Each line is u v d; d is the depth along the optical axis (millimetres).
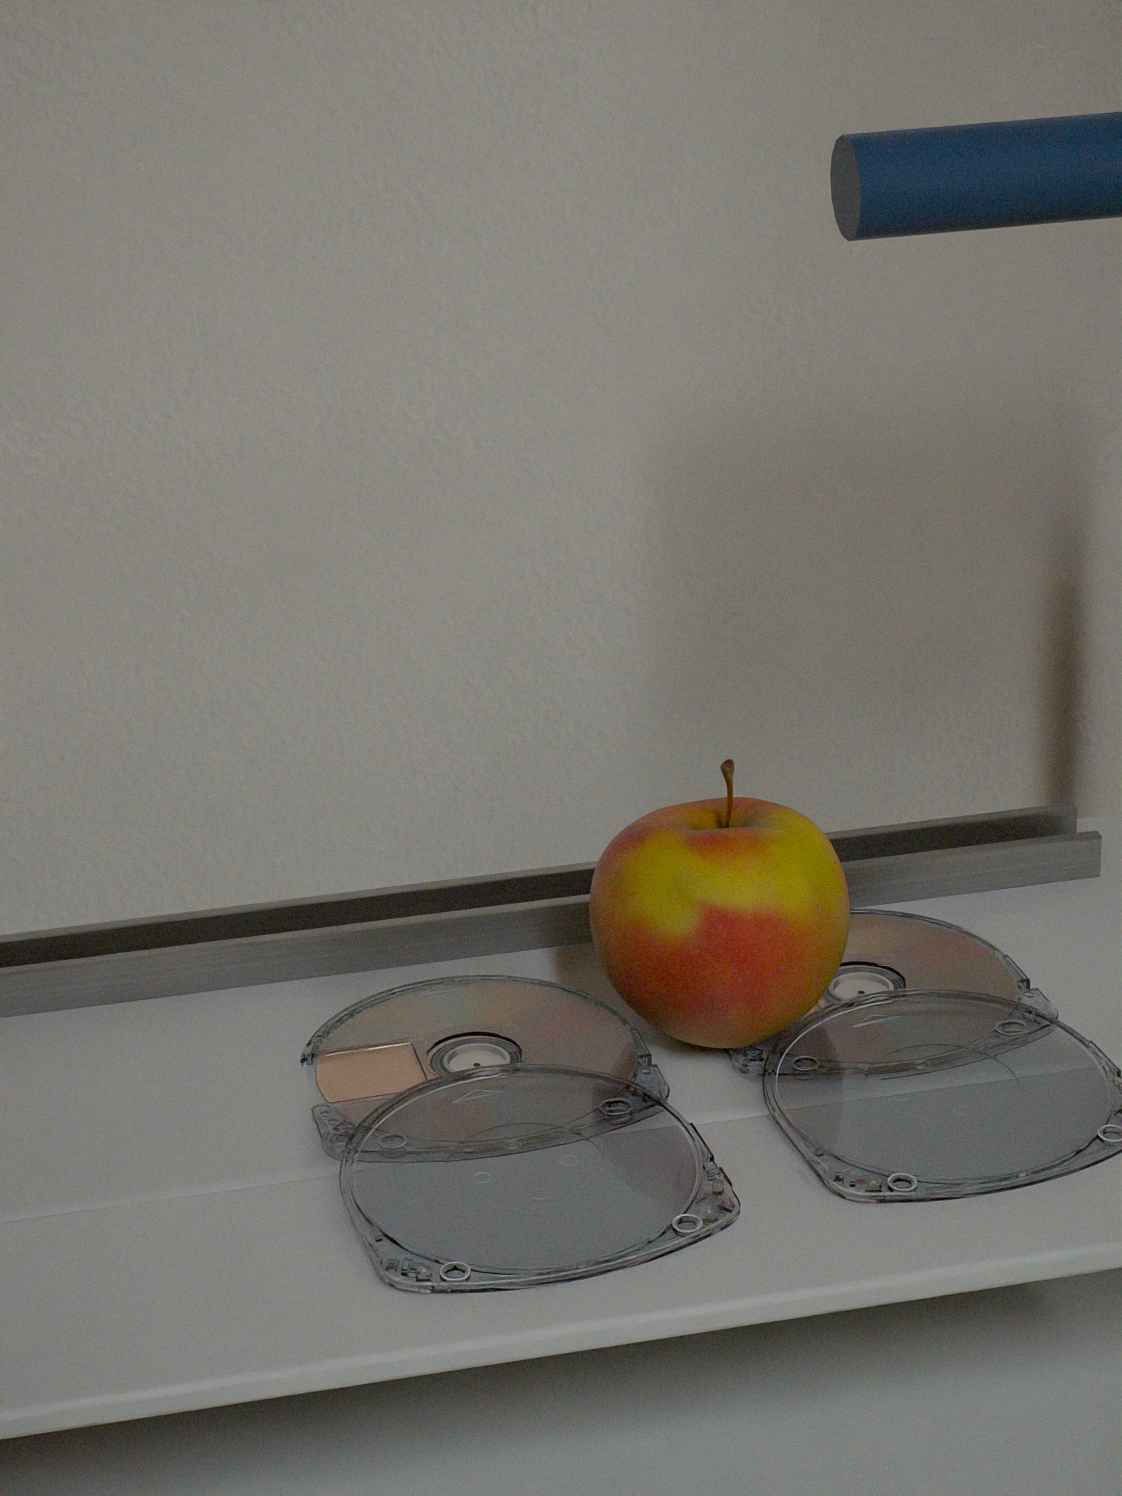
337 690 952
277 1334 666
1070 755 1016
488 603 952
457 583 947
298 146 886
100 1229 705
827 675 986
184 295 895
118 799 951
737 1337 756
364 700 955
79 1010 796
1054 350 959
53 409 900
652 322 928
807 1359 747
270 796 961
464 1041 772
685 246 921
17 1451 723
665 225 917
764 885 735
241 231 892
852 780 1002
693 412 942
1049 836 842
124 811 953
